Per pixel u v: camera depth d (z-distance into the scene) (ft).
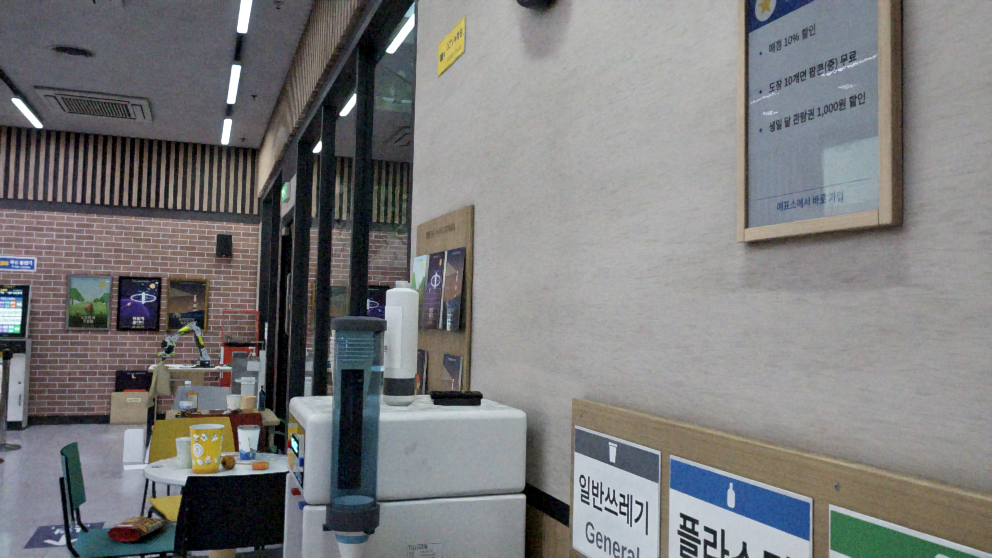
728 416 3.394
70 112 26.337
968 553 2.228
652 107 4.074
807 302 2.980
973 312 2.339
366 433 4.713
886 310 2.636
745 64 3.295
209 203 31.504
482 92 6.610
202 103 25.237
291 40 19.137
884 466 2.618
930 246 2.486
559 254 5.062
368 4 11.589
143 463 22.538
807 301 2.980
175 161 31.124
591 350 4.599
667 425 3.687
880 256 2.668
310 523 4.583
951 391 2.397
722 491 3.270
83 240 29.909
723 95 3.516
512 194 5.875
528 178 5.597
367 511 4.389
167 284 30.832
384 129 11.071
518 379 5.624
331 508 4.409
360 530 4.365
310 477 4.599
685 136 3.782
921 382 2.498
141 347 30.469
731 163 3.443
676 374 3.774
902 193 2.590
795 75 3.035
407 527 4.779
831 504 2.723
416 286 7.985
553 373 5.076
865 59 2.701
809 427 2.945
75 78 22.798
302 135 18.953
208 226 31.461
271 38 19.031
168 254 30.917
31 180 29.268
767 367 3.174
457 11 7.375
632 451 3.953
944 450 2.412
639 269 4.131
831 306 2.866
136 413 29.934
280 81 22.594
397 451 4.774
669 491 3.635
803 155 2.982
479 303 6.471
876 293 2.678
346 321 4.399
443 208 7.551
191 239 31.226
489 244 6.302
